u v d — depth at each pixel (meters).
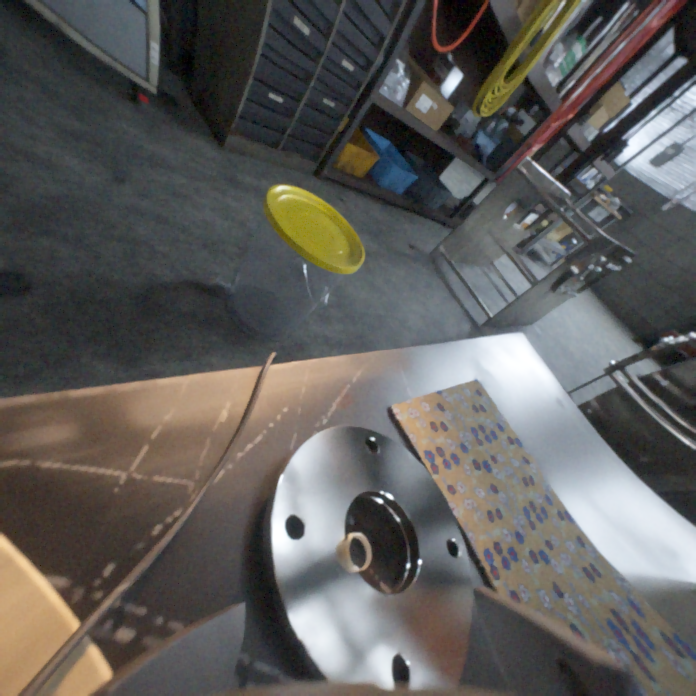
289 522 0.232
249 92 1.624
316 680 0.192
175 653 0.093
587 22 6.470
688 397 2.118
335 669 0.182
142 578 0.174
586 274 2.334
